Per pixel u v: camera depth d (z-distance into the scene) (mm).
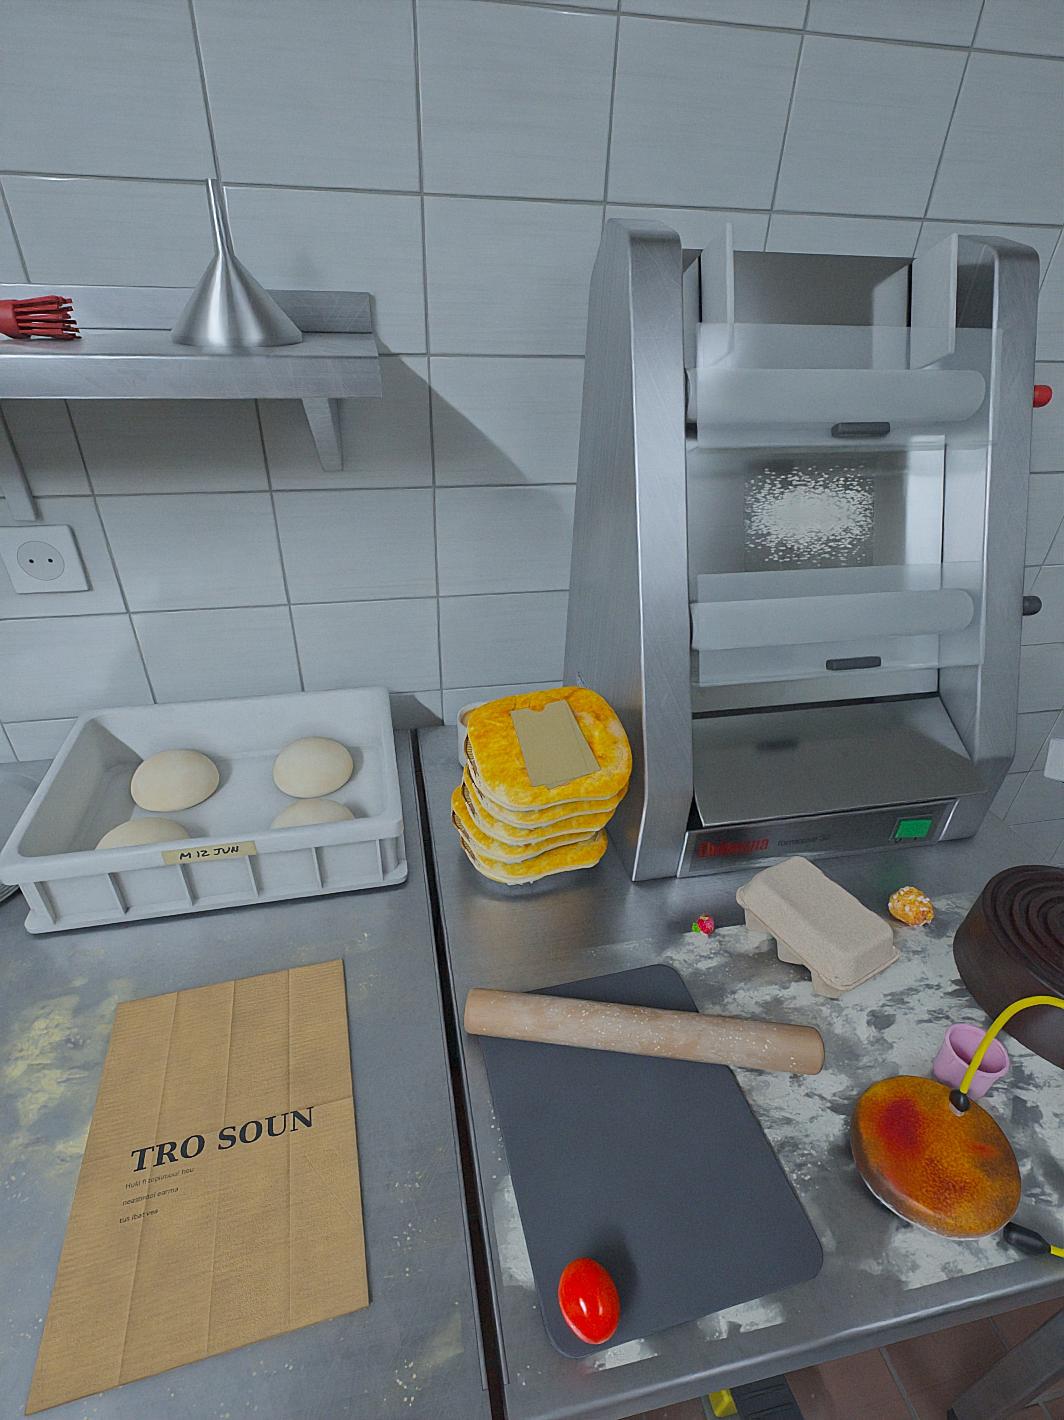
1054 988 627
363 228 748
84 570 877
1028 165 842
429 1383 452
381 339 807
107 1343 461
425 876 826
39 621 901
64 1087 605
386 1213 532
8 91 642
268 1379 451
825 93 764
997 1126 560
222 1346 462
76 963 711
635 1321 478
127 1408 438
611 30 702
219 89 669
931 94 784
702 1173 557
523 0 677
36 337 653
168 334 714
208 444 830
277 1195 537
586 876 833
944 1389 1104
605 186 772
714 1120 593
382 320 797
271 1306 480
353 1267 500
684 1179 553
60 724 983
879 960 686
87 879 723
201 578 913
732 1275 501
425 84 696
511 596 1013
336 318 777
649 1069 629
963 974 720
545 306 822
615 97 731
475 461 901
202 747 979
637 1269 503
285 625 969
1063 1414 1082
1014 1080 635
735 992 705
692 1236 521
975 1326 1171
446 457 891
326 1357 461
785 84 753
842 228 839
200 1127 577
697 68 731
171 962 716
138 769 904
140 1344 461
